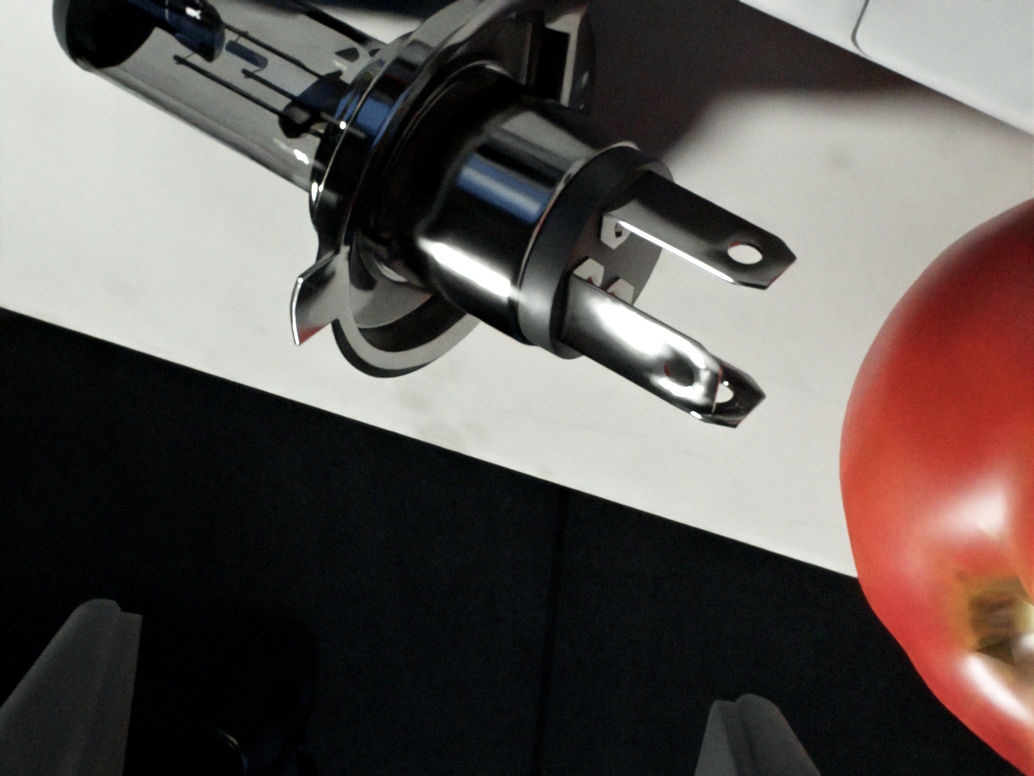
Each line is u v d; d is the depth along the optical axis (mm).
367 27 257
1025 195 238
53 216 294
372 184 228
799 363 263
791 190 249
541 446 286
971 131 236
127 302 298
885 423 211
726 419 227
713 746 109
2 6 275
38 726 95
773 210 252
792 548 281
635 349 221
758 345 264
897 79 236
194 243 287
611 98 250
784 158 247
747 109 245
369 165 217
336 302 226
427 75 218
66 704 97
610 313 221
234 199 280
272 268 285
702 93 246
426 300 251
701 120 248
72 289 301
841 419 266
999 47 177
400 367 243
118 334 302
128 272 295
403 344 244
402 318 248
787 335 261
